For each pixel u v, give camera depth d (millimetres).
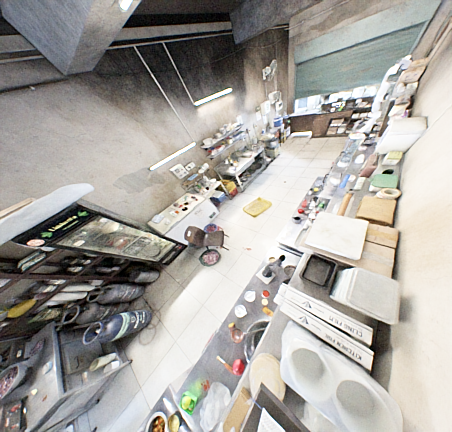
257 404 303
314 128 4619
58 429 1384
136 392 1565
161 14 1676
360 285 517
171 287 2343
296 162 4099
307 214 1777
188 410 895
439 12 2512
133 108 1821
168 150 2383
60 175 1572
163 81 1950
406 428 327
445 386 301
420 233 584
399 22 2680
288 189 3341
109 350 1817
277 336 627
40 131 1363
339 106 4017
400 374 395
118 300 2045
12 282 1372
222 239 2340
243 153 3491
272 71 3281
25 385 1306
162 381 1574
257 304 1231
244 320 1175
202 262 2353
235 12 2205
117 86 1635
